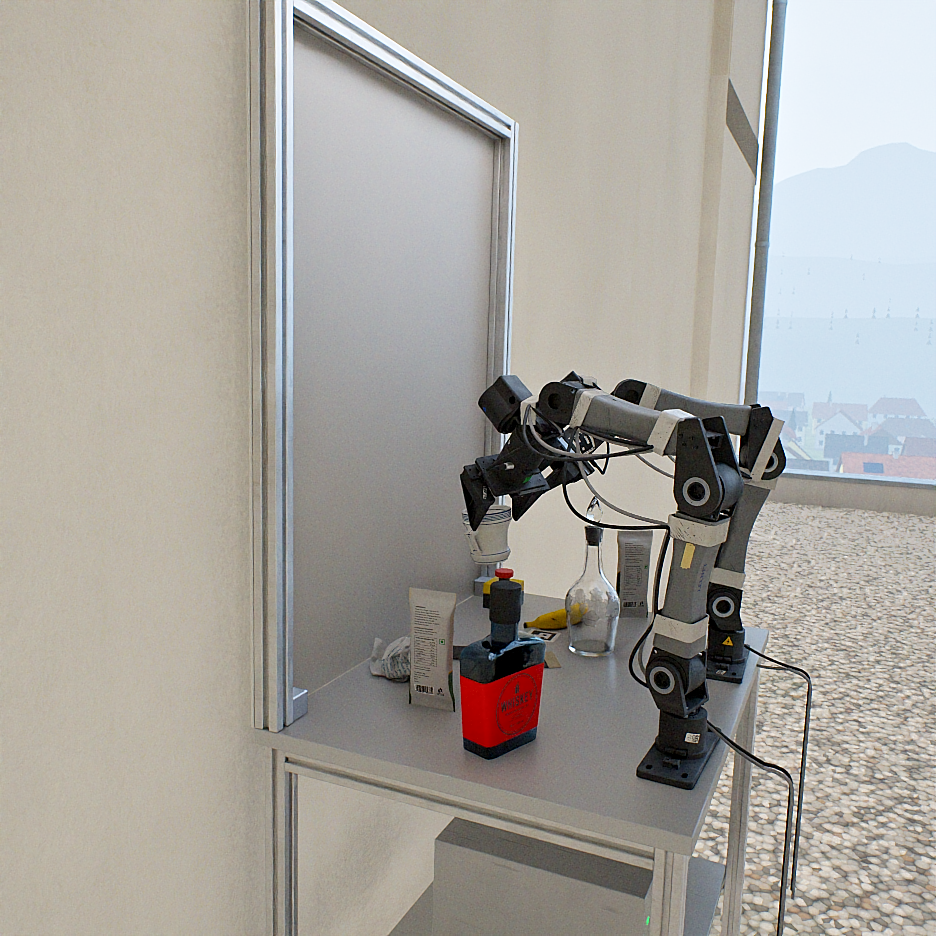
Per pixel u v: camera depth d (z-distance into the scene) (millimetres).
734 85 4628
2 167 858
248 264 1173
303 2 1163
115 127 982
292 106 1160
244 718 1291
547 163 2308
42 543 937
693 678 1182
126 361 1025
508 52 2004
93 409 986
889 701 3355
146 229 1037
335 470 1403
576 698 1402
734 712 1365
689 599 1160
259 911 1368
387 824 1757
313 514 1356
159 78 1036
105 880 1062
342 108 1336
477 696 1171
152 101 1029
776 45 5579
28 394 906
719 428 1172
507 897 1413
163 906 1162
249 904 1342
